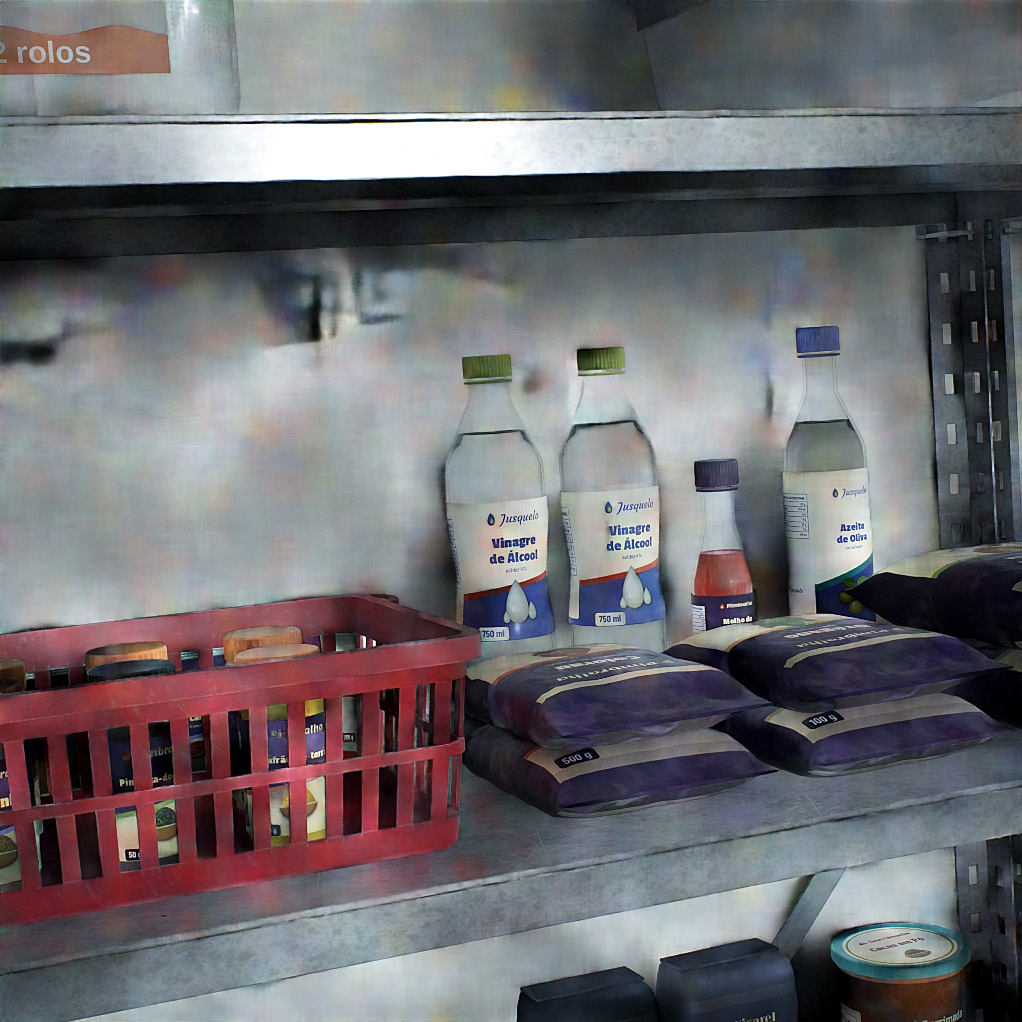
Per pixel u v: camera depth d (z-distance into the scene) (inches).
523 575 45.78
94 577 45.60
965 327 54.59
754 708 36.42
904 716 38.62
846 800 36.47
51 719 31.20
